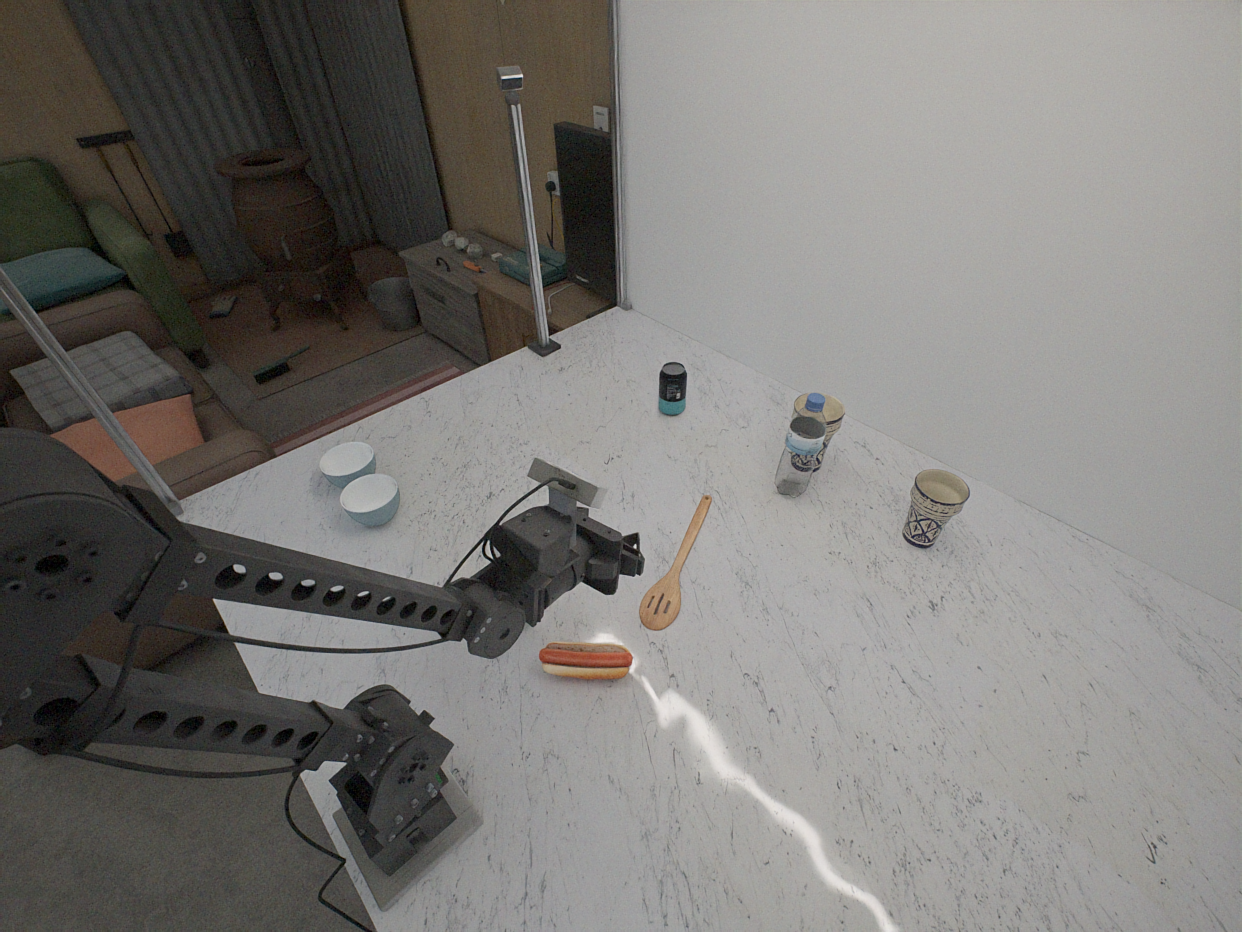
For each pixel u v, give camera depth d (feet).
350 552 3.244
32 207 8.351
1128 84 2.328
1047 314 2.910
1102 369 2.849
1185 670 2.676
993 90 2.648
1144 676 2.657
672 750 2.444
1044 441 3.206
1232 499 2.716
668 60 3.797
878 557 3.174
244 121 10.139
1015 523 3.341
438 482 3.647
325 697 2.631
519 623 2.087
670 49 3.748
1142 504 3.000
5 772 4.819
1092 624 2.856
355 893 4.184
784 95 3.353
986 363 3.236
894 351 3.603
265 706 1.466
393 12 8.329
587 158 5.889
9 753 4.931
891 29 2.823
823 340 3.943
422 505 3.503
